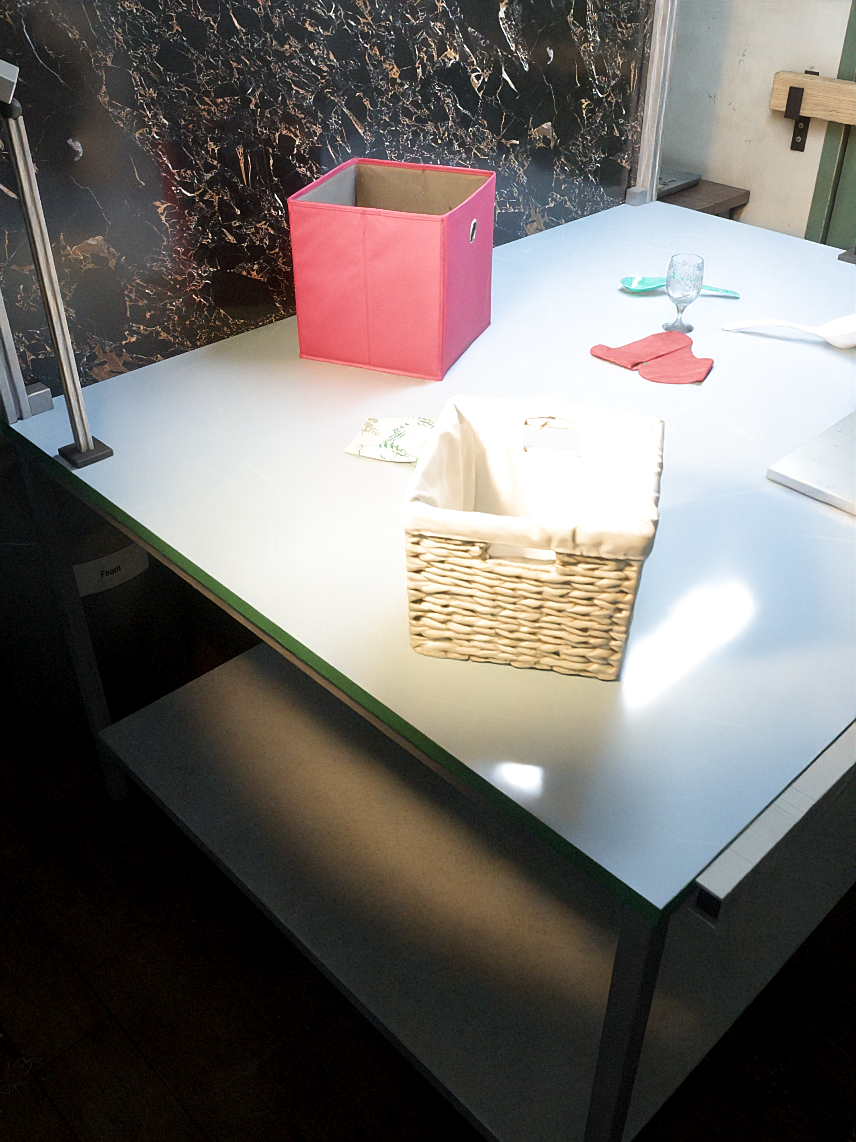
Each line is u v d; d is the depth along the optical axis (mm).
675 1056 1520
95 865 2080
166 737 2050
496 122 2171
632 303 2063
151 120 1647
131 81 1598
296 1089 1713
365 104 1921
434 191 1873
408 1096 1704
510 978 1623
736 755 1072
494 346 1897
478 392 1746
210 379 1789
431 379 1782
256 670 2210
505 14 2062
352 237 1686
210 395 1739
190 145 1712
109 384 1774
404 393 1744
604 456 1253
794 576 1324
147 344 1816
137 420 1668
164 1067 1743
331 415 1680
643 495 1089
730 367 1824
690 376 1779
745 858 970
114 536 2068
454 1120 1672
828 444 1563
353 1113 1681
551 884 1766
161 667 2344
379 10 1854
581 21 2218
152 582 2215
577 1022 1564
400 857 1813
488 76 2101
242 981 1873
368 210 1649
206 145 1732
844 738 1096
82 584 2086
